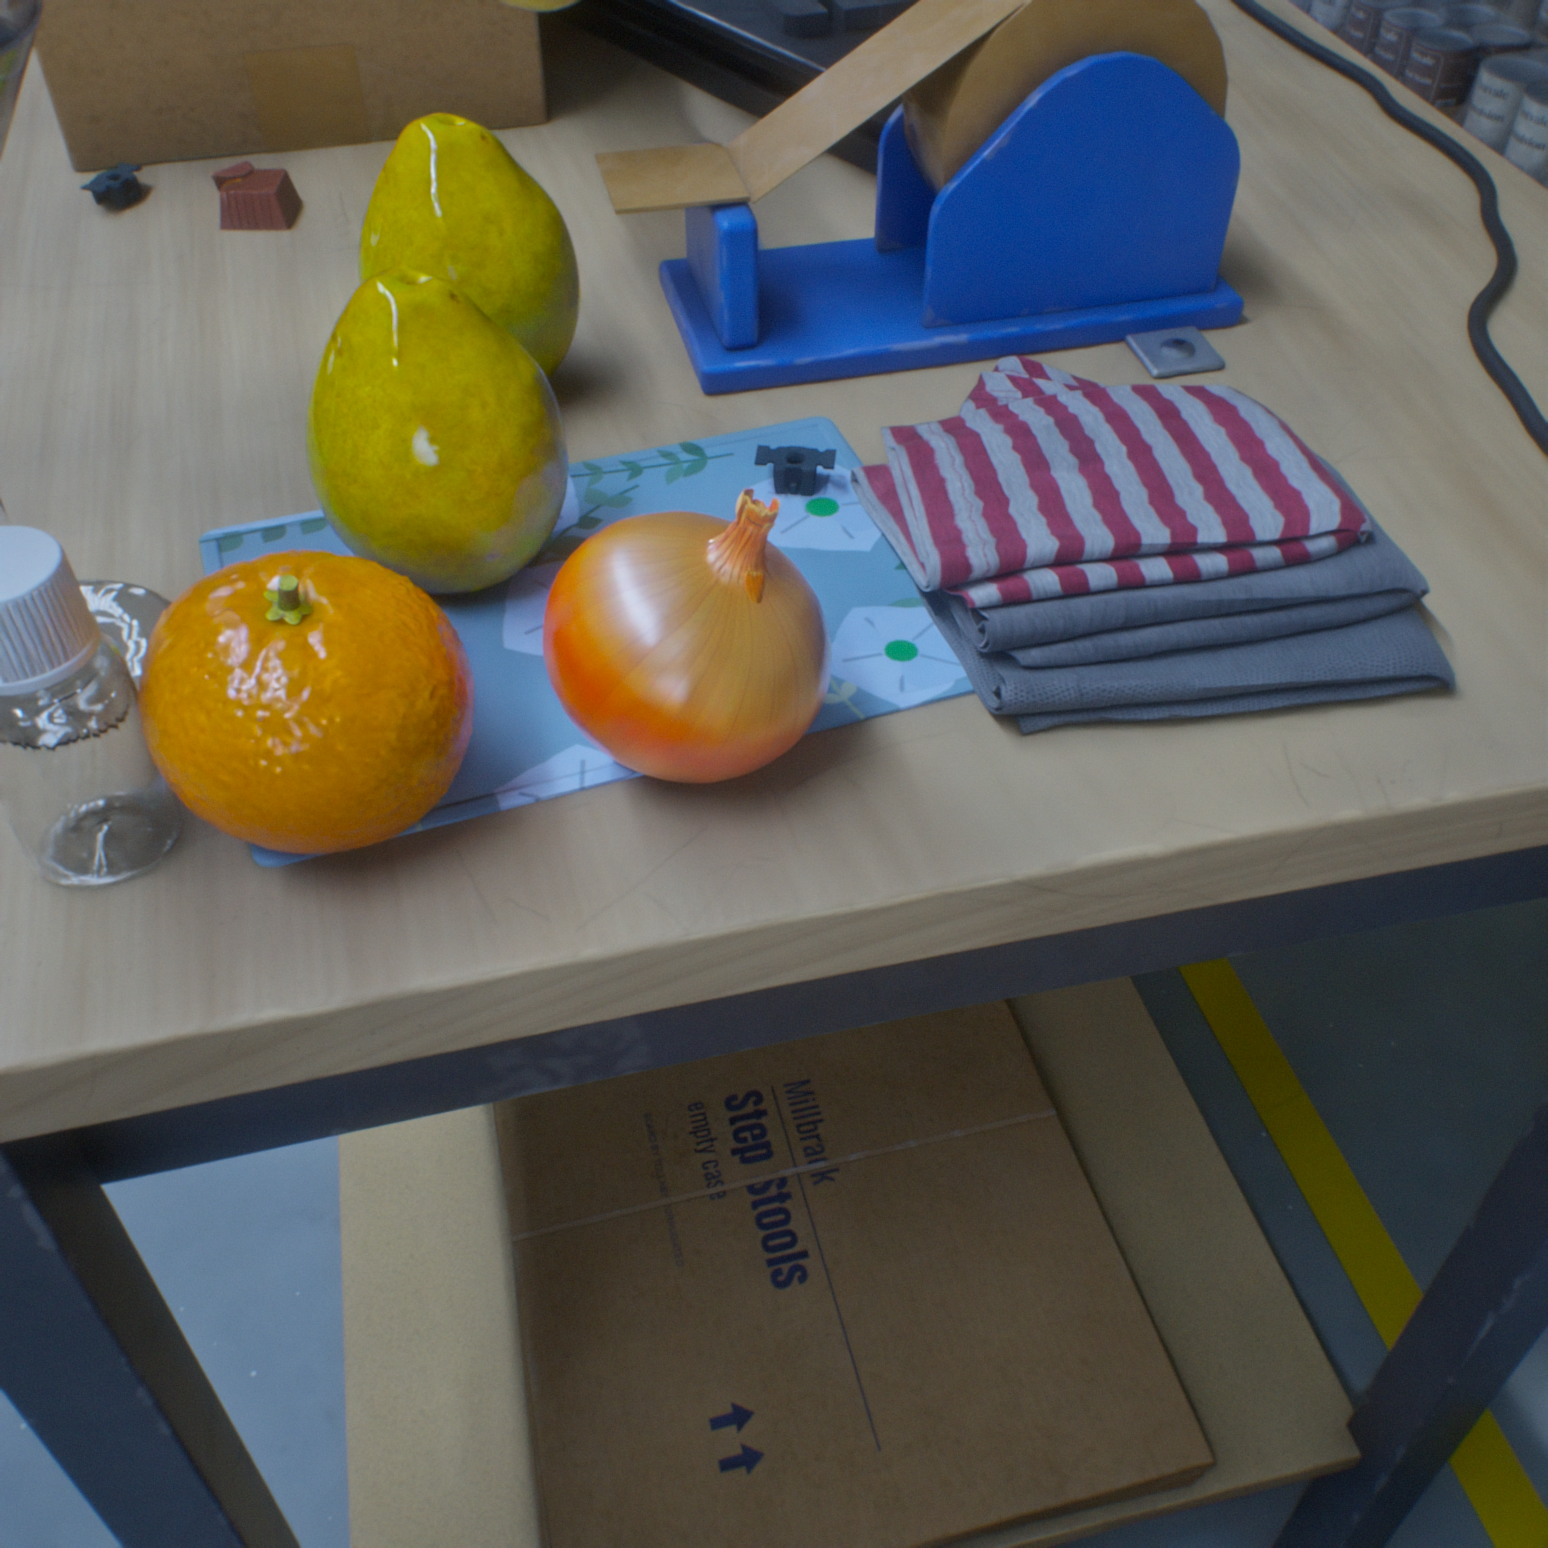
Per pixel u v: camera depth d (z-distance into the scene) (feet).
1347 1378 3.892
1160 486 1.616
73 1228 1.520
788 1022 1.769
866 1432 2.990
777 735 1.300
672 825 1.374
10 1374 1.600
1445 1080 4.525
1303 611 1.510
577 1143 3.437
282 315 2.035
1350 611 1.515
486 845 1.356
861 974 1.739
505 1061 1.690
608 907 1.304
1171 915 1.802
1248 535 1.531
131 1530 1.897
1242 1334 3.228
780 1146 3.431
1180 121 1.837
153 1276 4.076
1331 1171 4.304
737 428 1.851
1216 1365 3.180
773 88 2.459
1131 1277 3.314
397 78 2.376
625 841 1.359
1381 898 1.879
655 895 1.314
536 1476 2.989
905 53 1.817
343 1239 3.372
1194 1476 2.977
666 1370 3.074
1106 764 1.433
